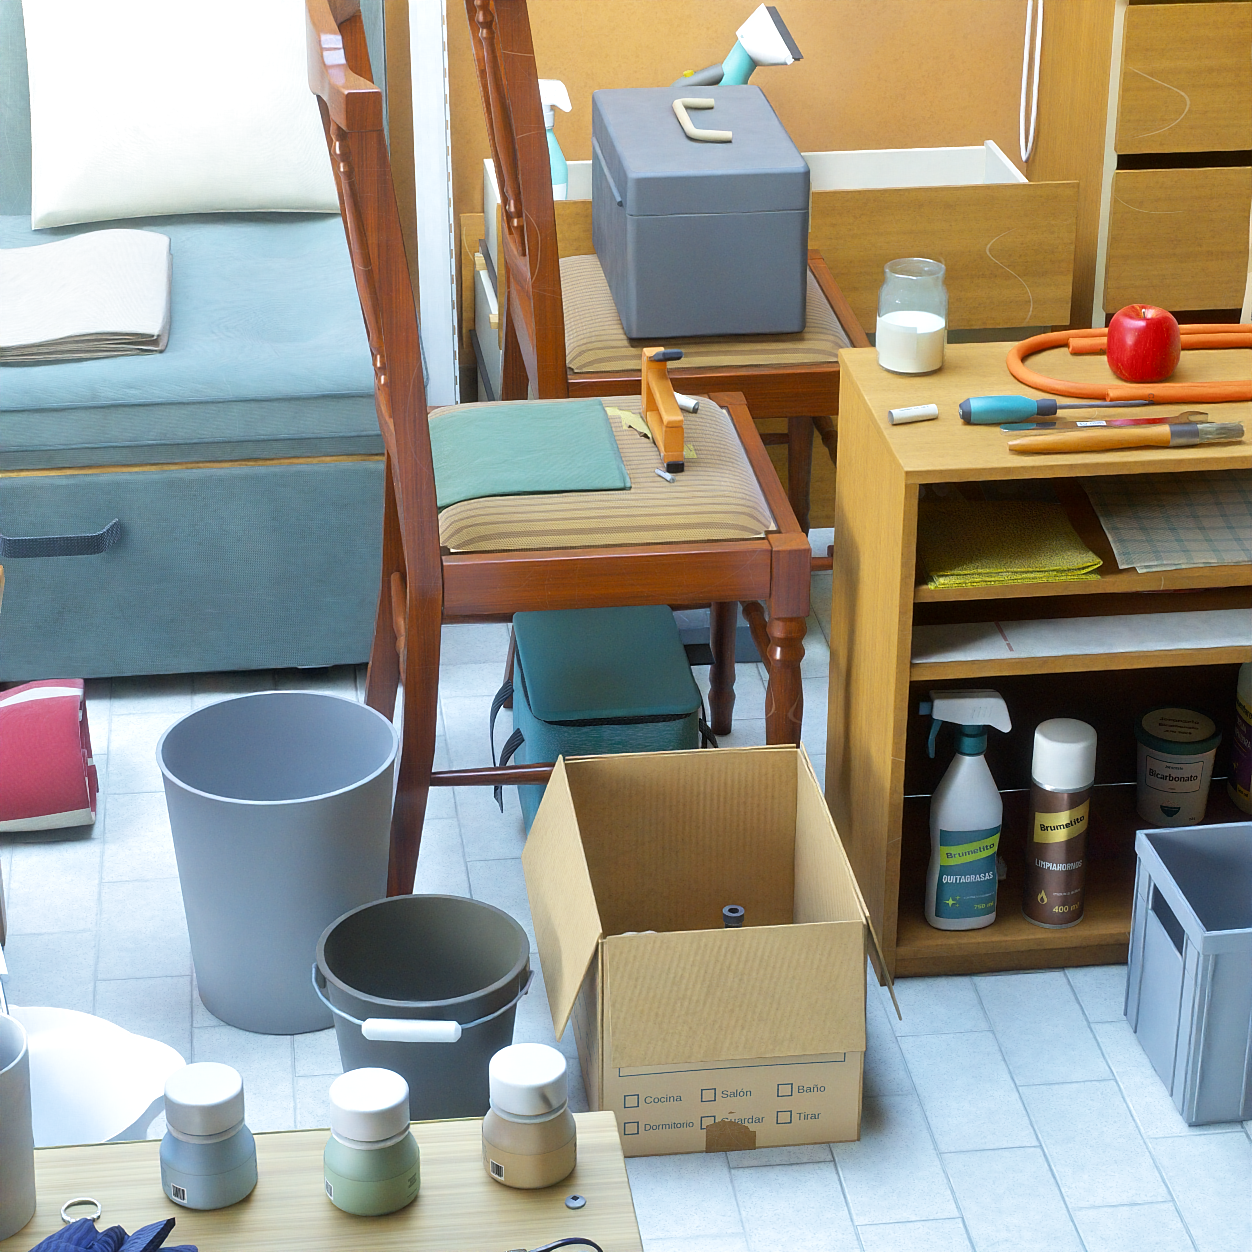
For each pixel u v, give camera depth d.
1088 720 3.374
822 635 3.862
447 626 3.882
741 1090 2.828
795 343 3.542
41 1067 2.627
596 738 3.222
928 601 2.932
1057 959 3.143
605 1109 2.815
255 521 3.598
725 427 3.301
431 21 4.173
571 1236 1.517
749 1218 2.760
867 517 3.053
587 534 3.066
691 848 3.105
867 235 3.992
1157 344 3.034
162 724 3.634
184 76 3.893
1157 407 3.003
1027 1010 3.075
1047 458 2.883
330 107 2.837
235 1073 1.534
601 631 3.383
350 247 3.042
